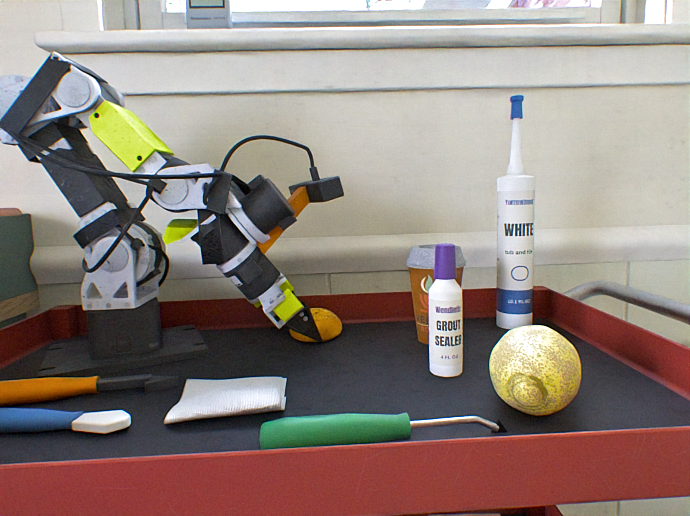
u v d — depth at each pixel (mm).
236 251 569
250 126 739
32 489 273
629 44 744
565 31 703
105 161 734
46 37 666
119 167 736
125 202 596
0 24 703
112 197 569
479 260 771
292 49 718
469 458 285
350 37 688
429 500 287
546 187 775
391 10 783
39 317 646
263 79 718
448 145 759
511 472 288
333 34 686
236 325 709
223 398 410
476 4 3364
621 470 292
